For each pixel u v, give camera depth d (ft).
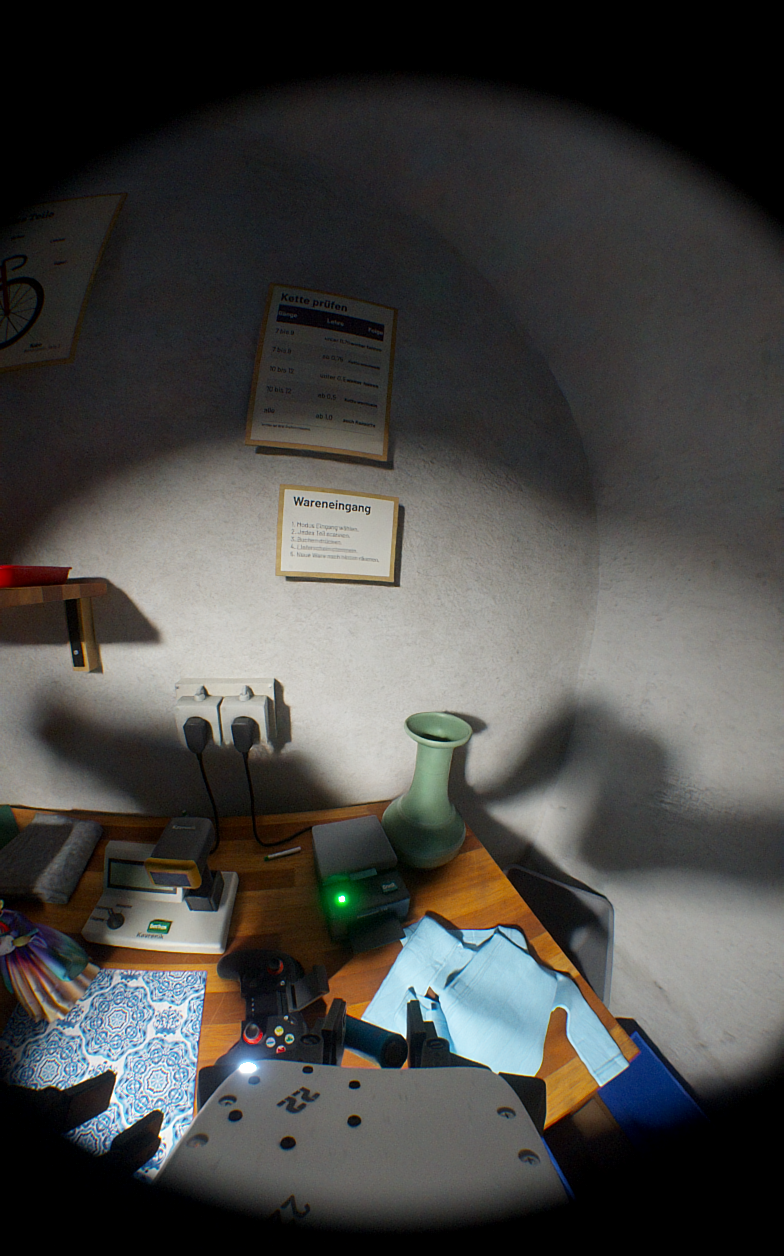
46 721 1.489
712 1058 0.785
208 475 1.542
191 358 1.306
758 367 0.793
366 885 1.300
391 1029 0.783
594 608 2.632
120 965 0.800
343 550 1.777
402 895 1.253
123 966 0.801
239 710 1.655
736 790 1.360
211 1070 0.183
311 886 1.480
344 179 1.094
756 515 1.170
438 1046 0.255
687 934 1.393
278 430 1.498
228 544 1.681
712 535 1.490
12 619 1.295
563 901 2.308
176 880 0.911
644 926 1.754
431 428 1.865
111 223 0.735
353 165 0.992
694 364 1.080
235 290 1.245
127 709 1.688
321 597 1.928
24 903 0.848
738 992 0.891
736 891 1.169
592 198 0.723
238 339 1.360
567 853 2.760
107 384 1.183
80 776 1.642
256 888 1.407
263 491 1.666
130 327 1.116
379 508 1.780
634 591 2.222
